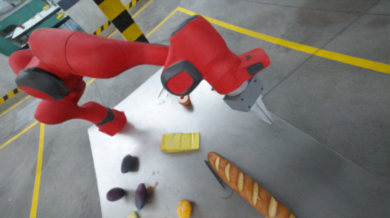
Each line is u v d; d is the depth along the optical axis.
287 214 0.453
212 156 0.607
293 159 0.540
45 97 0.424
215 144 0.664
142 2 4.171
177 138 0.697
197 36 0.269
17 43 6.149
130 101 1.048
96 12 3.781
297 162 0.533
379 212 0.435
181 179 0.648
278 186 0.520
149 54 0.426
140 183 0.667
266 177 0.542
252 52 0.321
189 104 0.830
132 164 0.783
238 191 0.520
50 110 0.642
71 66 0.356
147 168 0.737
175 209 0.604
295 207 0.485
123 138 0.898
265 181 0.538
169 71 0.319
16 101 4.012
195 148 0.674
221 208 0.548
